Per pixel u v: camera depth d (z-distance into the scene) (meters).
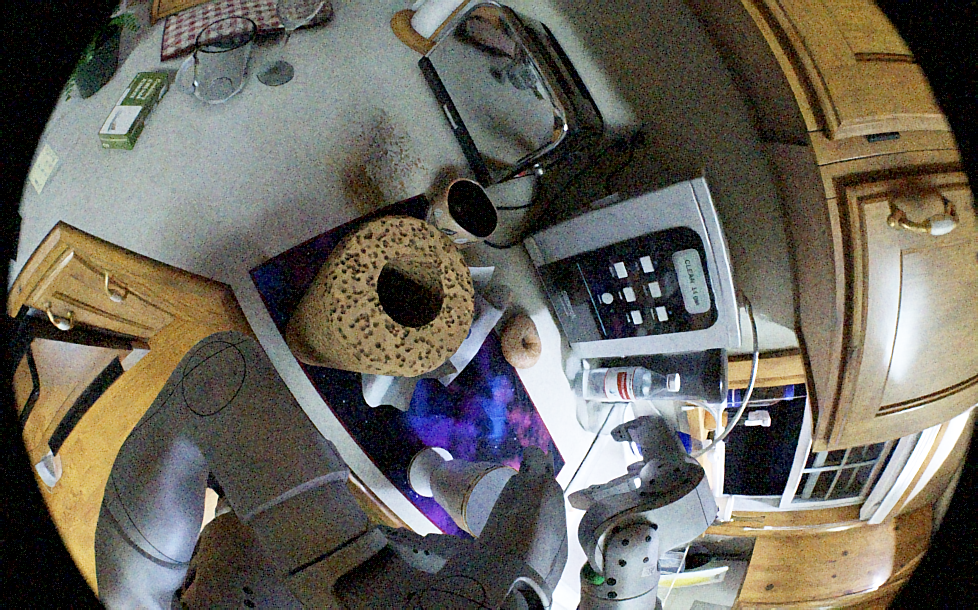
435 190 0.429
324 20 0.263
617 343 0.519
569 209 0.619
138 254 0.149
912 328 0.084
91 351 0.201
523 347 0.482
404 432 0.348
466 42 0.347
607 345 0.535
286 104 0.271
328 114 0.315
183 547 0.059
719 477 0.862
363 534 0.109
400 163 0.391
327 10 0.257
